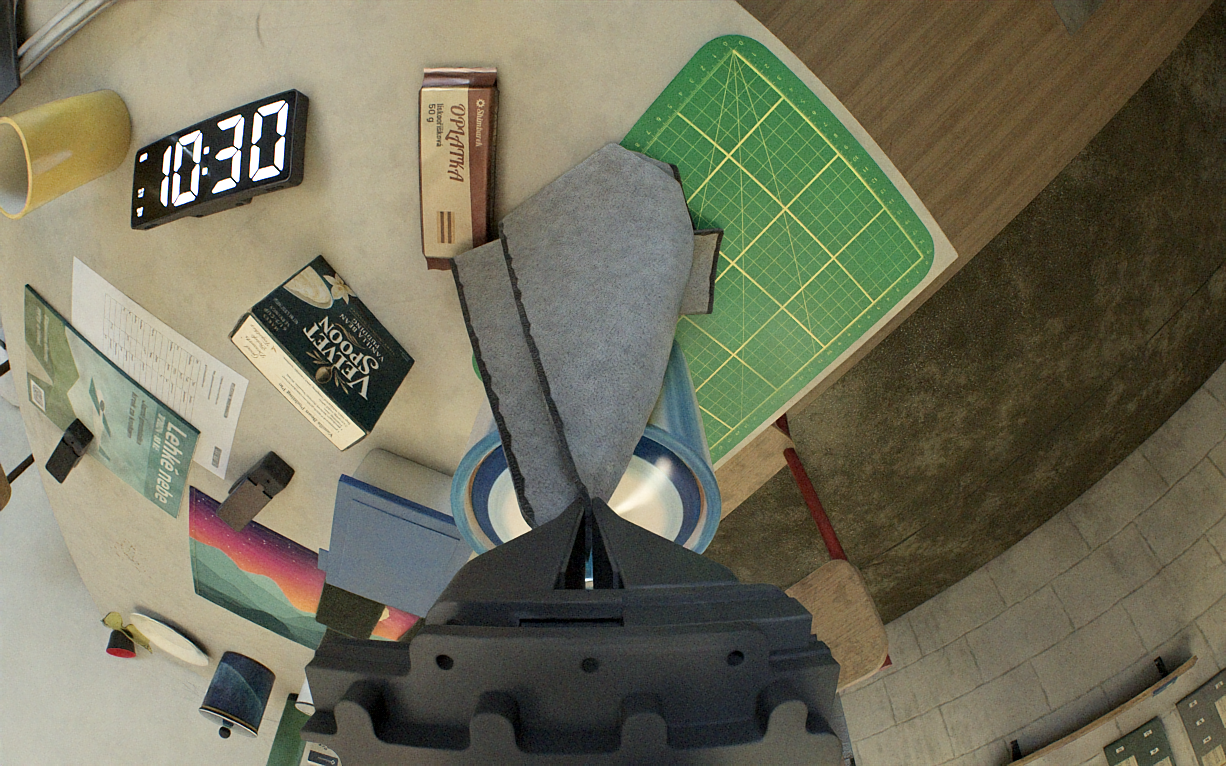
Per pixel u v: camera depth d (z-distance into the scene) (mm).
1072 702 1226
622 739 58
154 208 222
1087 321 1039
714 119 242
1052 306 1025
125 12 143
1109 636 1213
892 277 302
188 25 168
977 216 897
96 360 327
